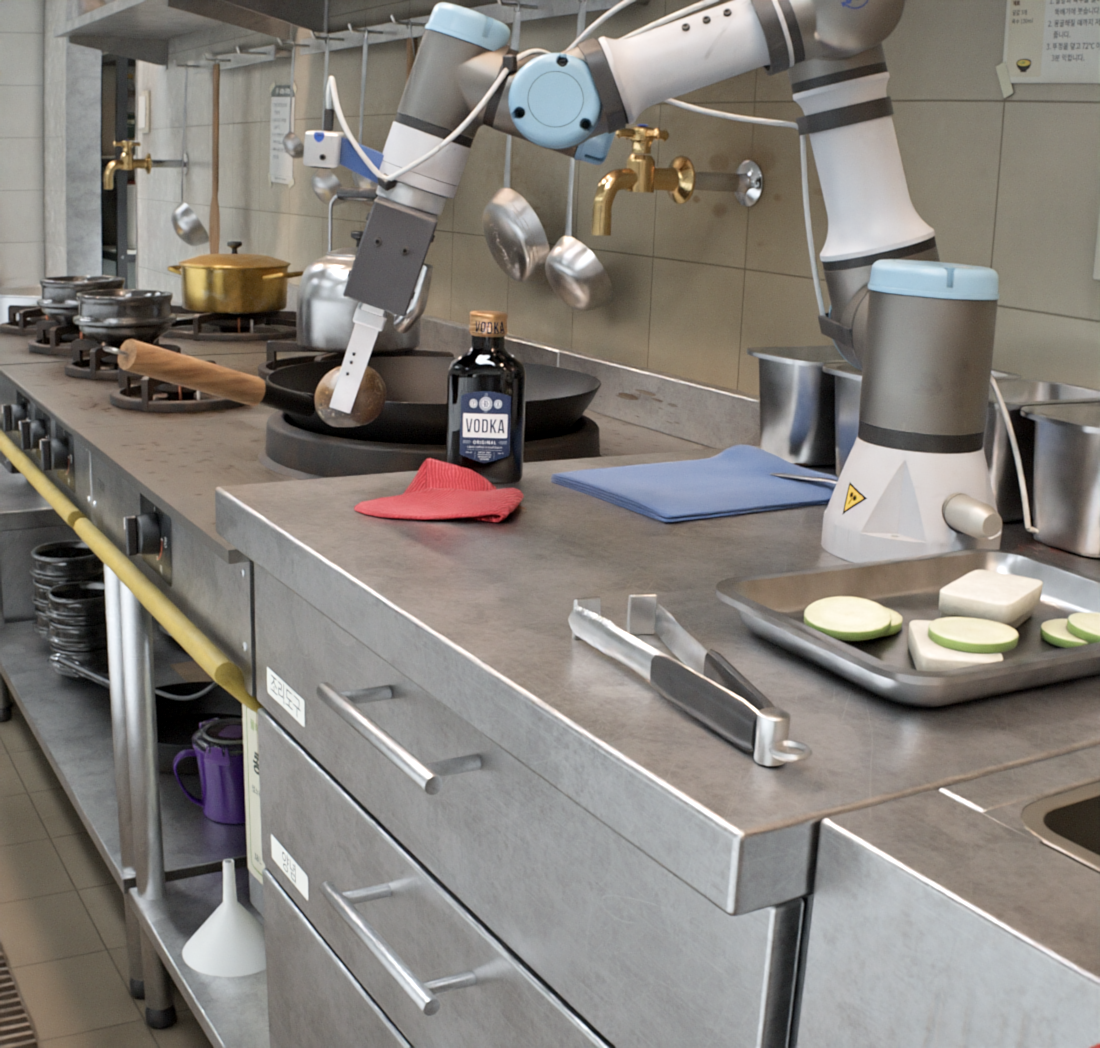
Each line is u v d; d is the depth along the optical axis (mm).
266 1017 1564
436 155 1073
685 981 680
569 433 1645
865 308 1030
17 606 2868
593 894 748
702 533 1068
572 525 1074
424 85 1061
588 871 750
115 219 5172
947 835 585
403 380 1722
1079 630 819
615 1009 740
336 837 1074
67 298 2287
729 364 1790
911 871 554
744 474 1251
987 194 1397
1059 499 1054
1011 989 510
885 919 568
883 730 697
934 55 1435
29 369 2129
